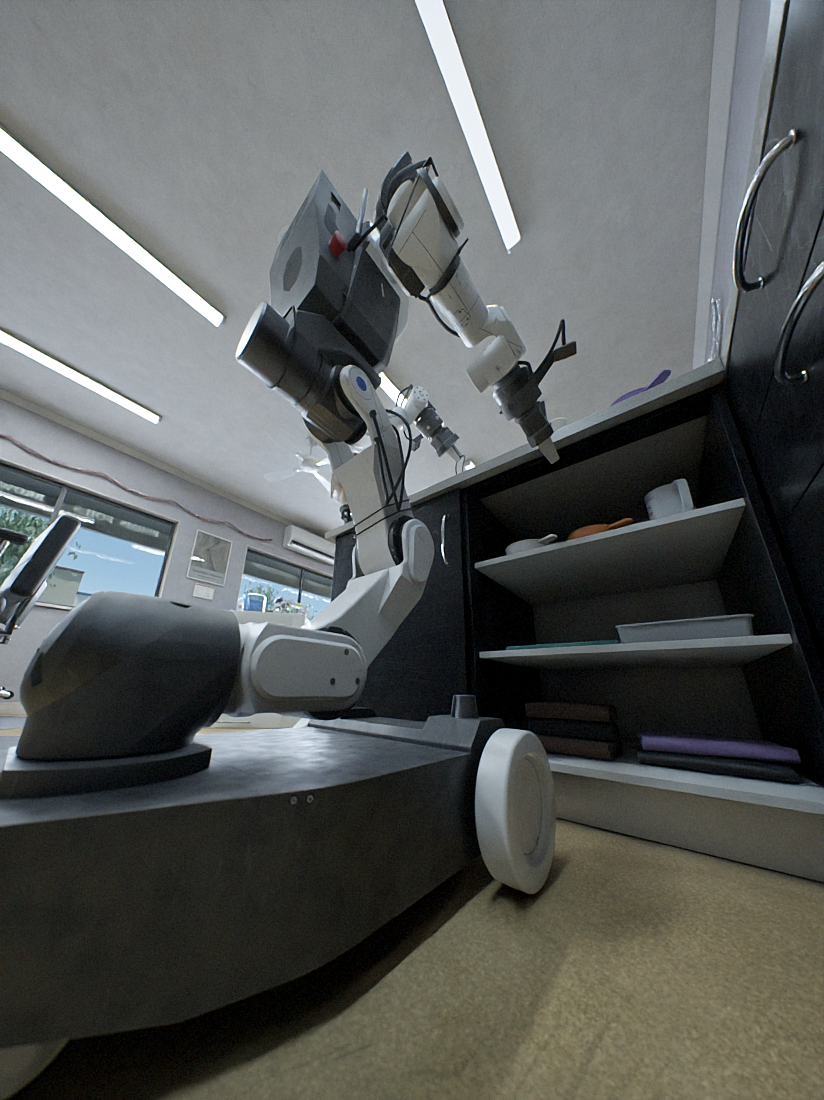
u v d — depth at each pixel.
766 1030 0.271
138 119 1.517
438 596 0.989
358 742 0.566
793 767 0.691
